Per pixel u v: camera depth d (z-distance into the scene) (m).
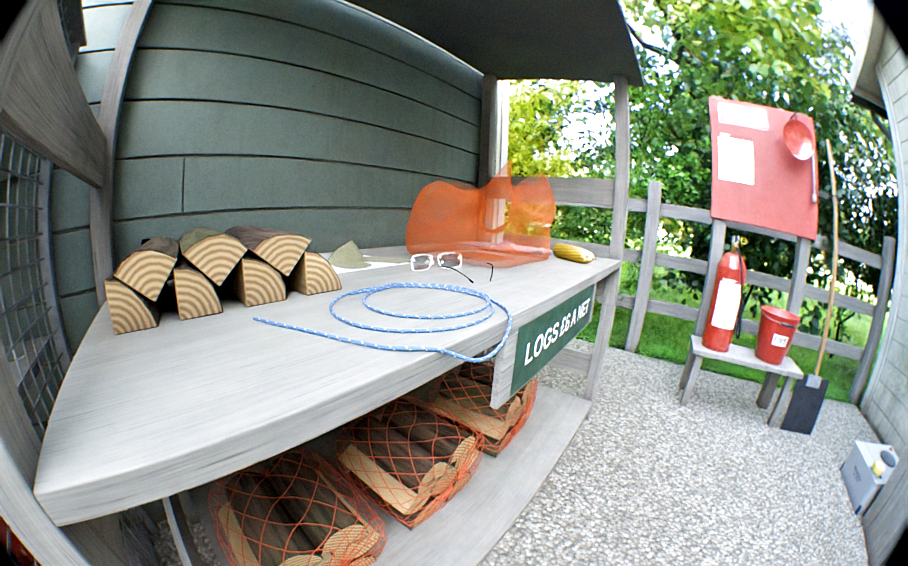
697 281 2.037
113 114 0.292
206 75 0.467
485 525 0.632
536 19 0.674
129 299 0.211
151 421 0.115
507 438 0.887
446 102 1.127
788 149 0.749
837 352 0.909
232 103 0.558
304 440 0.165
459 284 0.507
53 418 0.070
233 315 0.301
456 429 0.743
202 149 0.526
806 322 2.295
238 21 0.465
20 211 0.165
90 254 0.354
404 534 0.595
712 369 1.564
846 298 0.849
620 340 2.049
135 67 0.313
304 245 0.377
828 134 0.788
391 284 0.459
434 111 1.086
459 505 0.697
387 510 0.633
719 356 1.071
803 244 0.847
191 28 0.379
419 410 0.816
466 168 1.309
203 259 0.277
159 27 0.311
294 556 0.349
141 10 0.224
